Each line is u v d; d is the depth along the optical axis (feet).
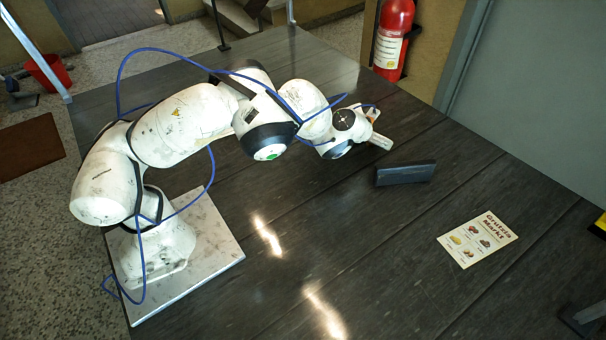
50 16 9.914
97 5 13.986
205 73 5.080
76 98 4.749
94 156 1.952
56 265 5.514
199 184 3.488
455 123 3.995
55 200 6.511
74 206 1.786
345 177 3.466
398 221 3.058
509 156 3.573
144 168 2.186
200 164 3.697
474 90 4.948
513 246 2.831
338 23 11.672
